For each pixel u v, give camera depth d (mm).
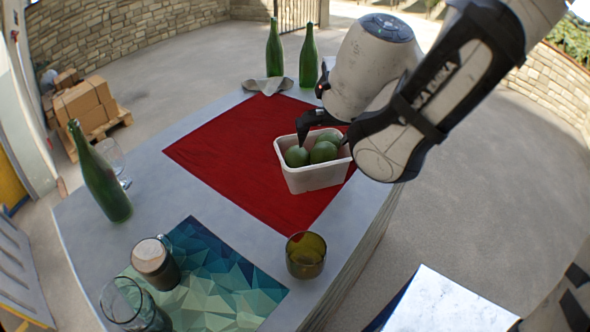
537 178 1747
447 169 1864
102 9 3611
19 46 1355
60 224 543
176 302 438
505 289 1047
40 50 2745
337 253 543
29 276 846
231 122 936
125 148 2058
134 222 585
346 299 1148
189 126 922
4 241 754
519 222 1406
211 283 479
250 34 4960
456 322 384
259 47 4173
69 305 916
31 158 1343
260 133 882
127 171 732
